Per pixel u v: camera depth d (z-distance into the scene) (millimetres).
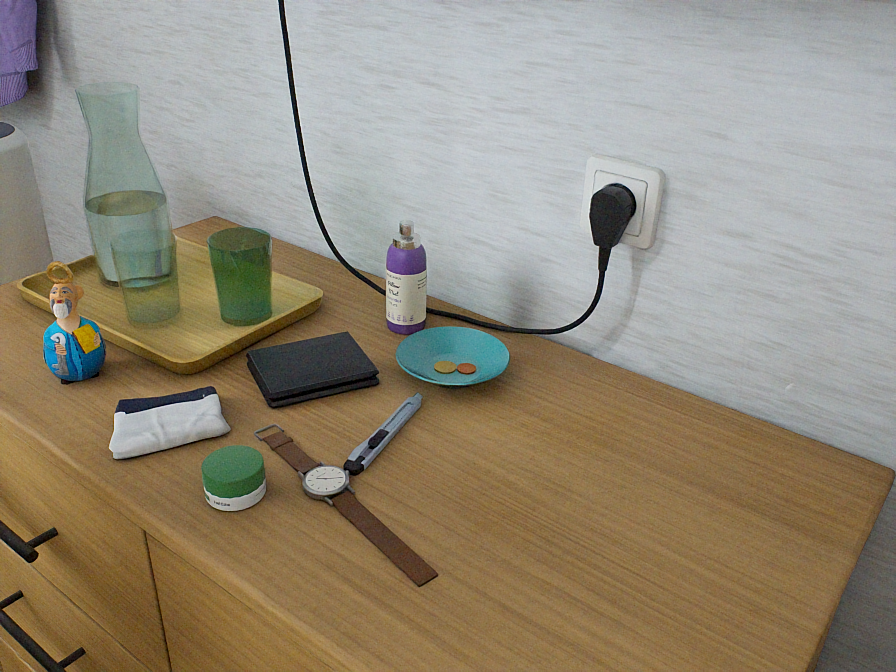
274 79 1050
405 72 917
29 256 1130
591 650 539
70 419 746
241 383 809
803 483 700
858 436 750
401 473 694
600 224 796
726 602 580
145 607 724
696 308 803
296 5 980
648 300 833
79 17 1266
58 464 712
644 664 531
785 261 732
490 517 649
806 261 721
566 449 731
